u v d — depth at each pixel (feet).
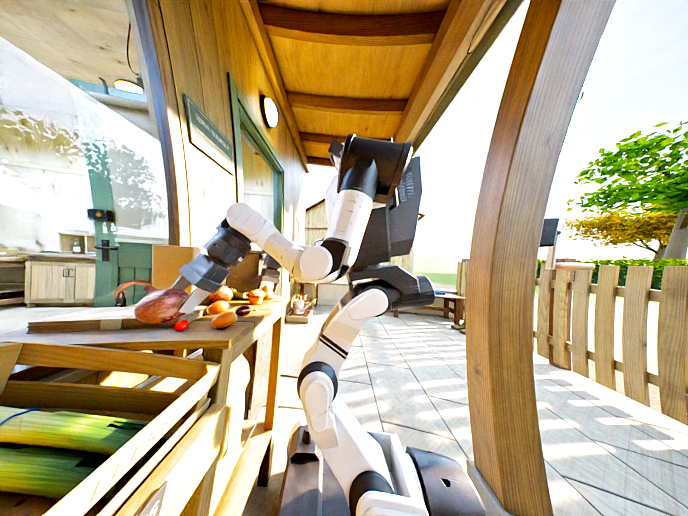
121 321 1.871
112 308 2.189
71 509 0.926
